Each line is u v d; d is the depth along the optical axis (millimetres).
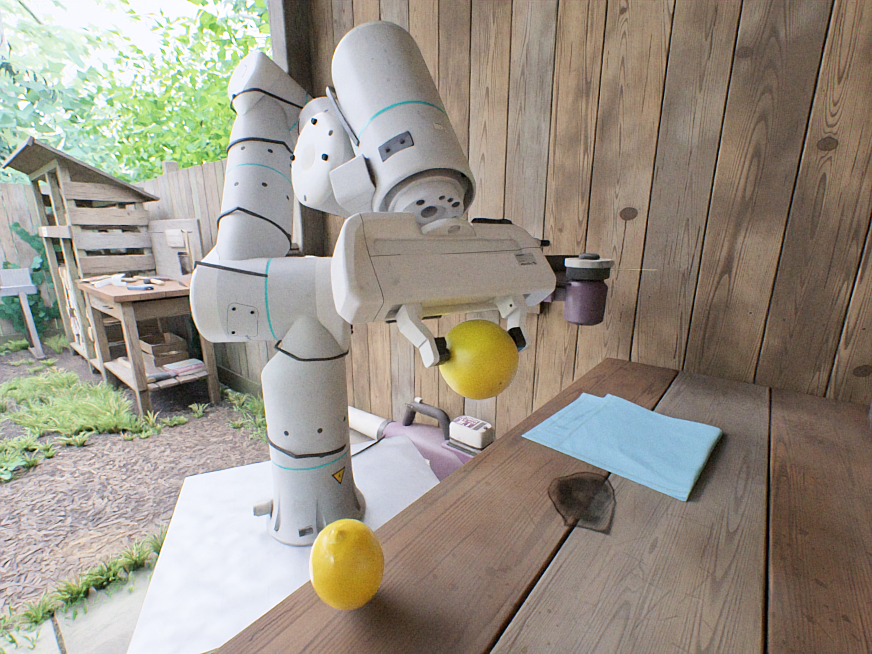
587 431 588
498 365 291
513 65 985
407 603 320
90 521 1617
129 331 2287
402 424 1263
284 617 308
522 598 326
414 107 343
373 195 345
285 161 645
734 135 747
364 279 280
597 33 857
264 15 2600
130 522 1606
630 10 812
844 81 648
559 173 965
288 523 608
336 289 294
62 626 1184
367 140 349
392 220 304
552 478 483
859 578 343
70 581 1338
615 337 955
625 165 871
